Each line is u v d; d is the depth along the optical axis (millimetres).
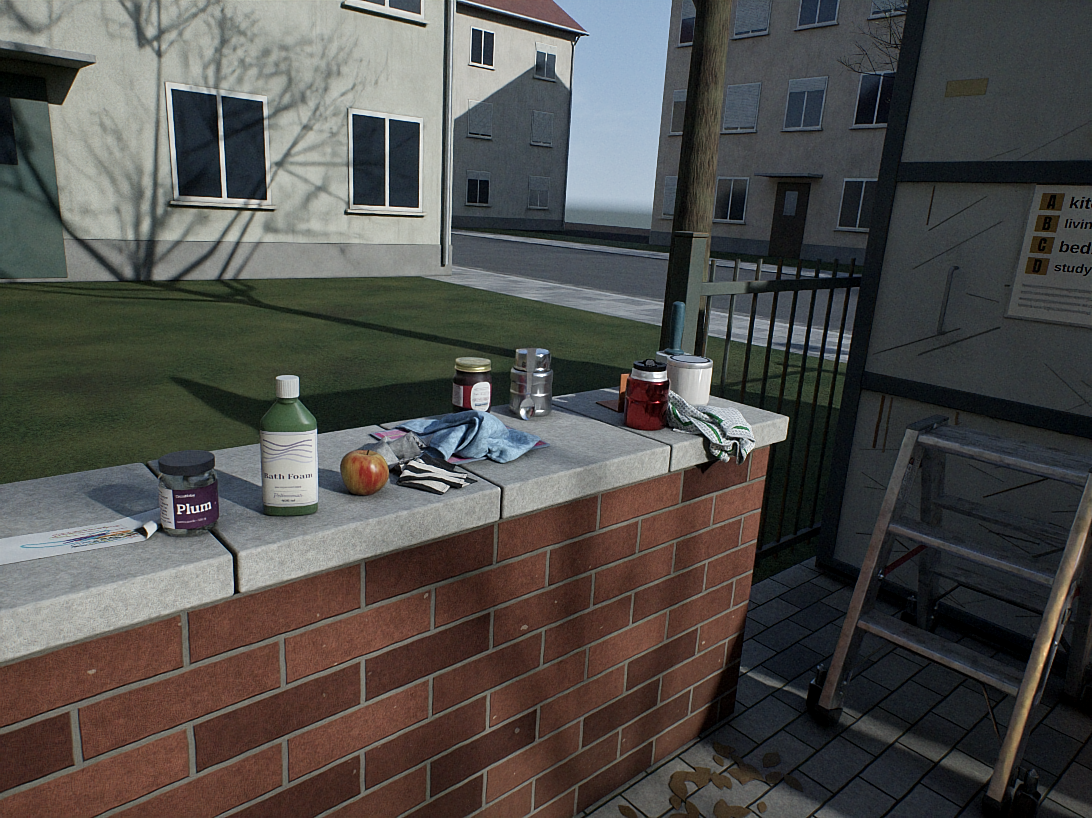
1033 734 2026
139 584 908
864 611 1980
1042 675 1698
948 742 1970
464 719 1363
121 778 980
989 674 1762
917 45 2362
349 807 1236
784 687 2149
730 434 1607
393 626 1209
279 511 1089
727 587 1858
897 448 2573
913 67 2378
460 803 1406
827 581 2790
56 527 1022
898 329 2521
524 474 1318
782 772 1824
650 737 1782
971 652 1845
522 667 1433
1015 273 2245
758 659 2275
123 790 985
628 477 1463
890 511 1960
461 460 1355
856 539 2725
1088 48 2061
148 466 1269
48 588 873
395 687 1241
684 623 1768
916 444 1970
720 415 1635
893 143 2448
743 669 2221
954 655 1827
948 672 2275
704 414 1643
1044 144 2158
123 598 900
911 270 2467
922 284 2447
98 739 949
